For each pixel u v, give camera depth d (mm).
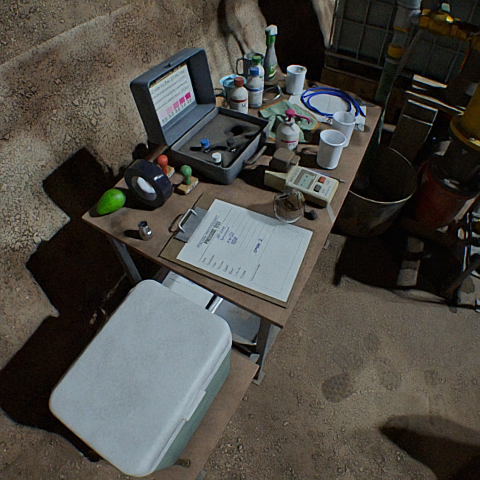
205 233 789
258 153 932
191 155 926
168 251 758
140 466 496
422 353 1311
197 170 914
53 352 1147
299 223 813
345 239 1718
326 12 3143
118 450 510
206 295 1220
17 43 963
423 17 1027
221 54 1941
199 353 631
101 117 1399
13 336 1061
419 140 1876
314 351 1344
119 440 522
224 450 1101
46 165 1247
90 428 532
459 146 1269
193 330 662
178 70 943
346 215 1633
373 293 1511
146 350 634
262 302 680
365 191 1791
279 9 2419
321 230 799
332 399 1212
